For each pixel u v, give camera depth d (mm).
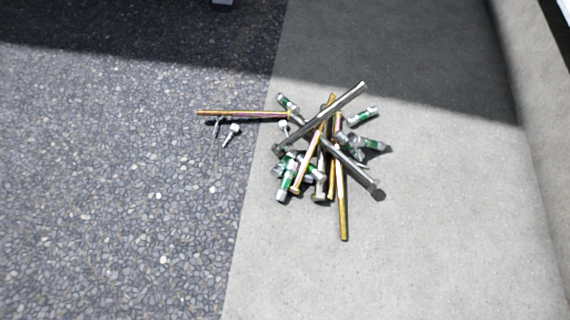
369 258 370
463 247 377
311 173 395
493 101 489
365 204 401
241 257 367
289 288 352
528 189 416
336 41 535
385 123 459
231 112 436
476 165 432
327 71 501
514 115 477
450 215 396
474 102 485
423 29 562
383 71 506
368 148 438
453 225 390
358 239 380
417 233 385
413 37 550
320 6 579
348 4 586
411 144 444
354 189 410
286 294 349
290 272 361
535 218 396
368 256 371
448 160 434
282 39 532
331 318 338
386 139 446
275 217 390
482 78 512
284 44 527
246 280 355
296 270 362
